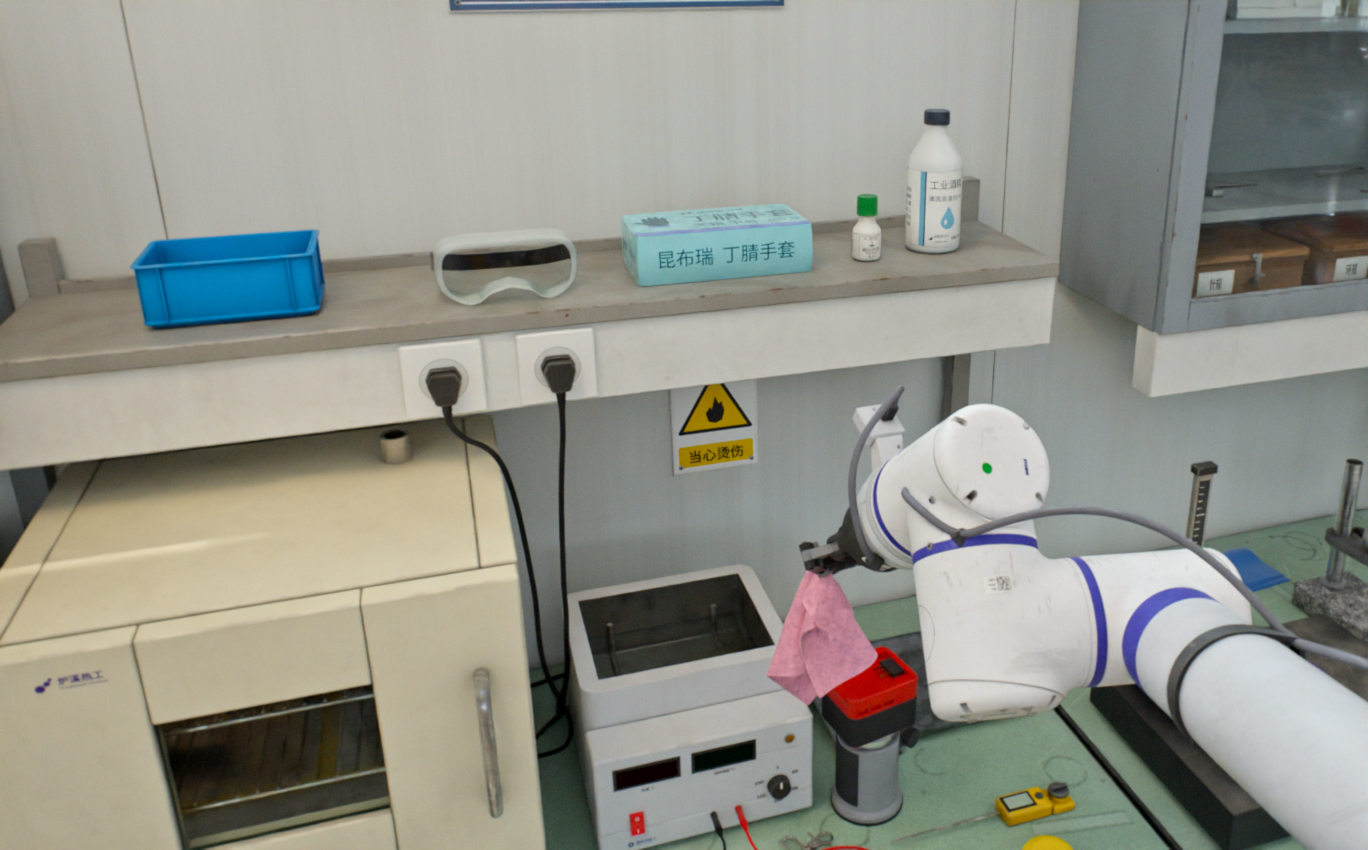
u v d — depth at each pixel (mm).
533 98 1416
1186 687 730
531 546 1612
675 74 1465
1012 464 883
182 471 1255
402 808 1096
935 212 1435
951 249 1461
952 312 1411
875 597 1844
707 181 1525
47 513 1163
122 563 1072
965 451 870
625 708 1323
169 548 1099
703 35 1460
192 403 1148
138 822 1012
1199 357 1566
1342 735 600
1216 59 1410
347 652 1026
